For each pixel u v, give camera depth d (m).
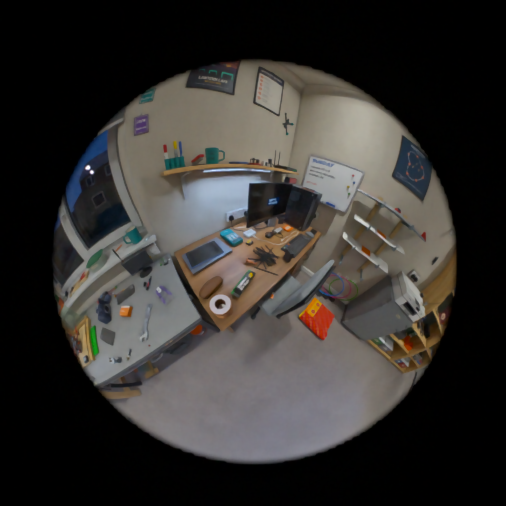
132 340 0.276
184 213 0.622
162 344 0.320
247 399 0.562
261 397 0.582
